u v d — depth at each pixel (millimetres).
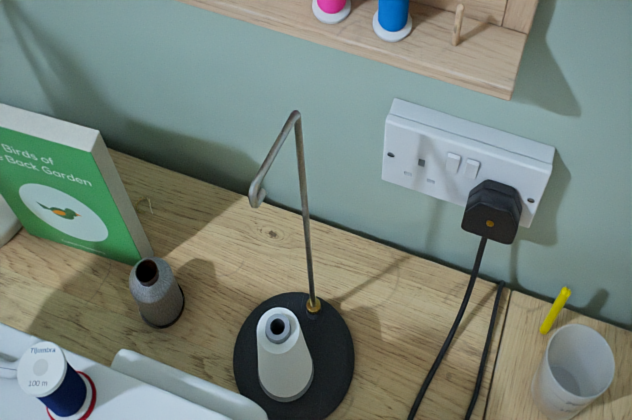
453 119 641
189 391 492
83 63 803
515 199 646
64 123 649
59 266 827
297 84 691
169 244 834
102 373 475
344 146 743
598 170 630
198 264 822
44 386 416
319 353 761
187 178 869
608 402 744
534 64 562
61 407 442
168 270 754
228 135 809
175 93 782
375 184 776
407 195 770
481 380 753
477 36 518
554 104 588
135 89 805
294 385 719
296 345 669
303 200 594
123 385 471
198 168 895
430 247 837
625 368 758
